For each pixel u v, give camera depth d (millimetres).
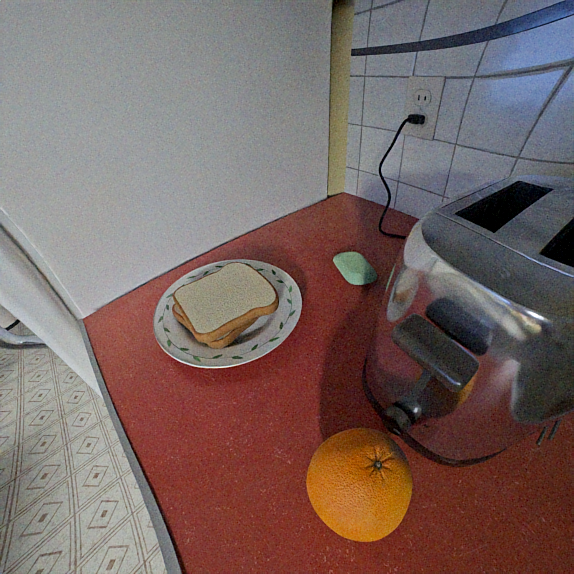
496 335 112
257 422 245
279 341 300
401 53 416
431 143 465
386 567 157
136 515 820
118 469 930
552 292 104
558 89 316
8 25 222
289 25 388
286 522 178
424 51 391
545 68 316
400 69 431
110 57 265
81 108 267
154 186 376
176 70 314
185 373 288
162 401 260
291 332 333
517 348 107
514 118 353
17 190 261
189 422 243
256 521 179
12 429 1054
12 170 253
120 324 345
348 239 499
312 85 484
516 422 132
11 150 247
